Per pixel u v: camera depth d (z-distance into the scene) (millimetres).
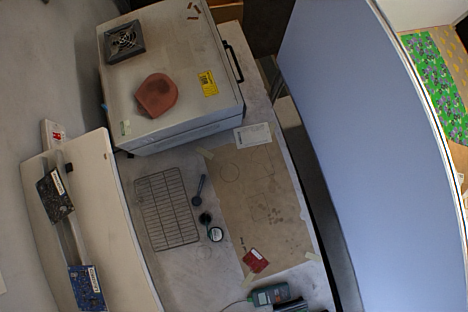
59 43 658
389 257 575
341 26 465
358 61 464
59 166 376
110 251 383
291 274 837
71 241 384
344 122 623
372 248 667
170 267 839
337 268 1360
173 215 861
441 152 326
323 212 1401
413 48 971
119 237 386
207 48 669
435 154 337
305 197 1641
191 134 793
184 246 849
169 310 819
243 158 884
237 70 853
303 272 837
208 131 823
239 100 651
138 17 684
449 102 940
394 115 417
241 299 826
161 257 843
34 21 518
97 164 400
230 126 852
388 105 424
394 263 554
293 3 1822
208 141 892
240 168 880
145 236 852
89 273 353
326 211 1401
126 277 378
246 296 827
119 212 391
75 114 697
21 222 363
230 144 889
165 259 842
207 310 820
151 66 663
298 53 731
